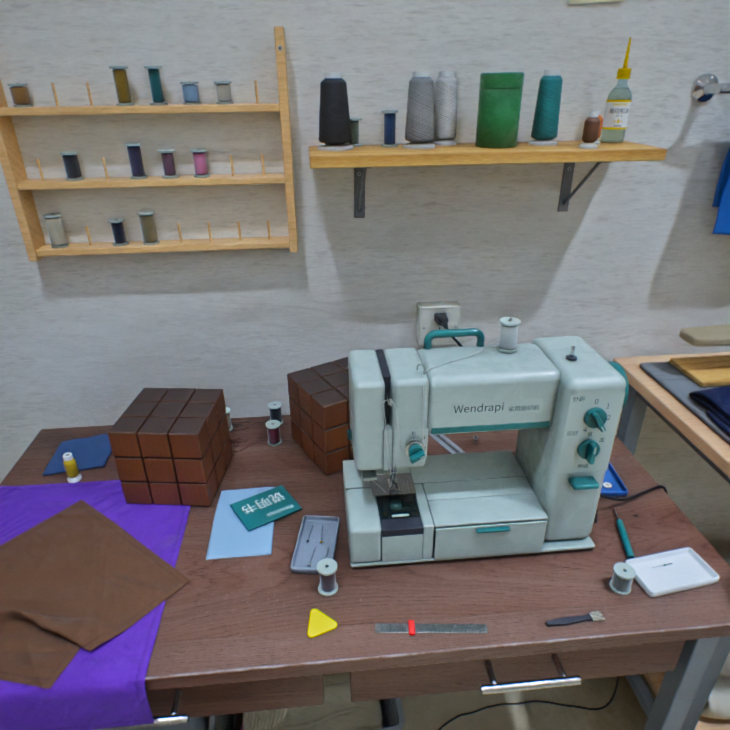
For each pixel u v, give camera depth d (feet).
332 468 3.416
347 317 3.817
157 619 2.516
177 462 3.041
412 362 2.590
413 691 2.689
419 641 2.410
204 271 3.581
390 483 2.894
